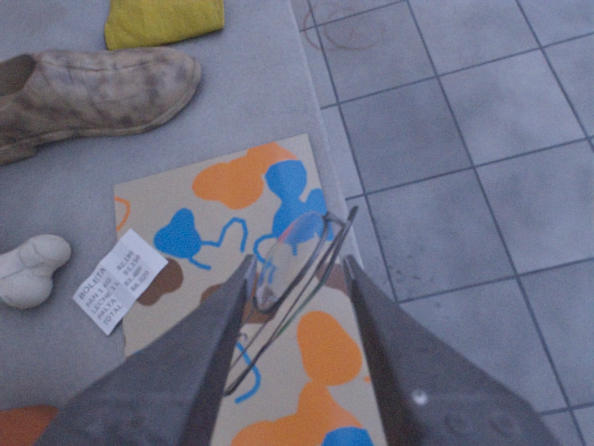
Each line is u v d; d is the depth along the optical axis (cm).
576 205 101.8
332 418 25.3
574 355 92.3
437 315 99.7
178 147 33.5
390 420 7.1
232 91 34.2
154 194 32.2
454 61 119.4
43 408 27.6
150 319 29.2
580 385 90.4
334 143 118.2
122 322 29.8
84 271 31.5
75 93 30.1
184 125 34.0
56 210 33.7
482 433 5.6
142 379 6.7
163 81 31.5
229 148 32.6
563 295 96.3
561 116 109.2
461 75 117.8
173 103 33.0
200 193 31.5
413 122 115.9
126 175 33.5
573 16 117.3
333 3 133.2
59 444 5.4
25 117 30.7
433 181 109.8
